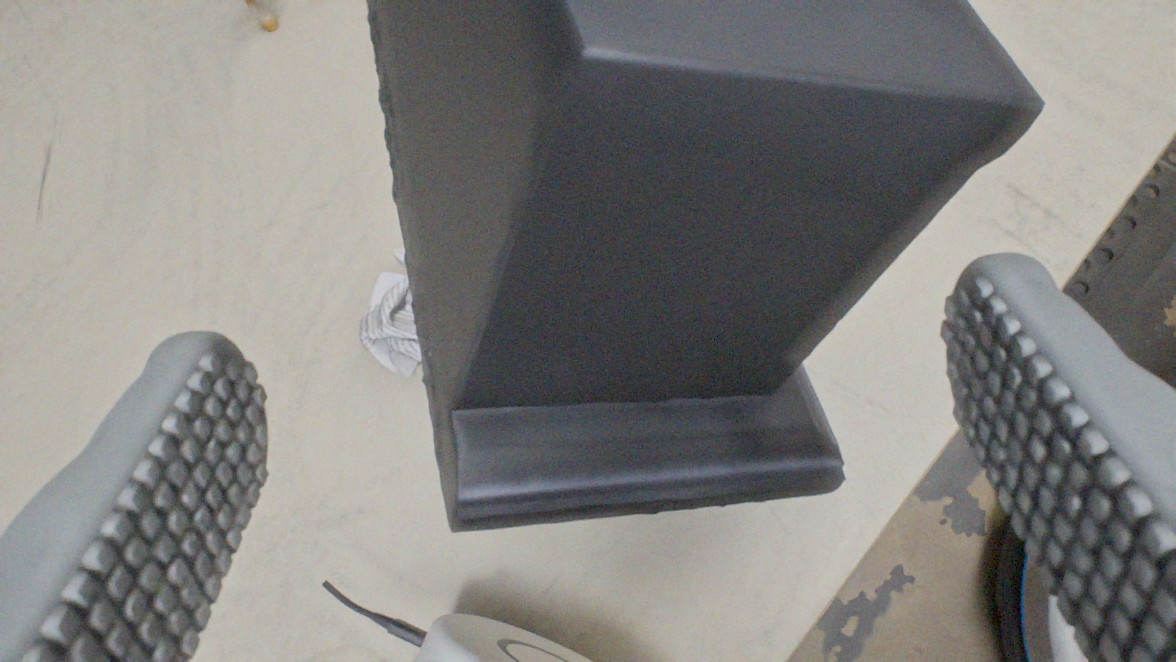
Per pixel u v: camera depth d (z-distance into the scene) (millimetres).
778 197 152
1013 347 83
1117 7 508
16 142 628
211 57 615
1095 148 490
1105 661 72
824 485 223
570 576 483
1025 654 976
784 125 137
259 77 604
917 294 487
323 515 517
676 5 130
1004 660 1086
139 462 81
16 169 621
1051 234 483
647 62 120
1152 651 66
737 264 167
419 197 214
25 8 658
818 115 137
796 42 134
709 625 464
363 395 531
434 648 382
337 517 515
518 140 141
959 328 97
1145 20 503
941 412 470
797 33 136
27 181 617
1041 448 80
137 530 79
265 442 106
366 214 562
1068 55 506
